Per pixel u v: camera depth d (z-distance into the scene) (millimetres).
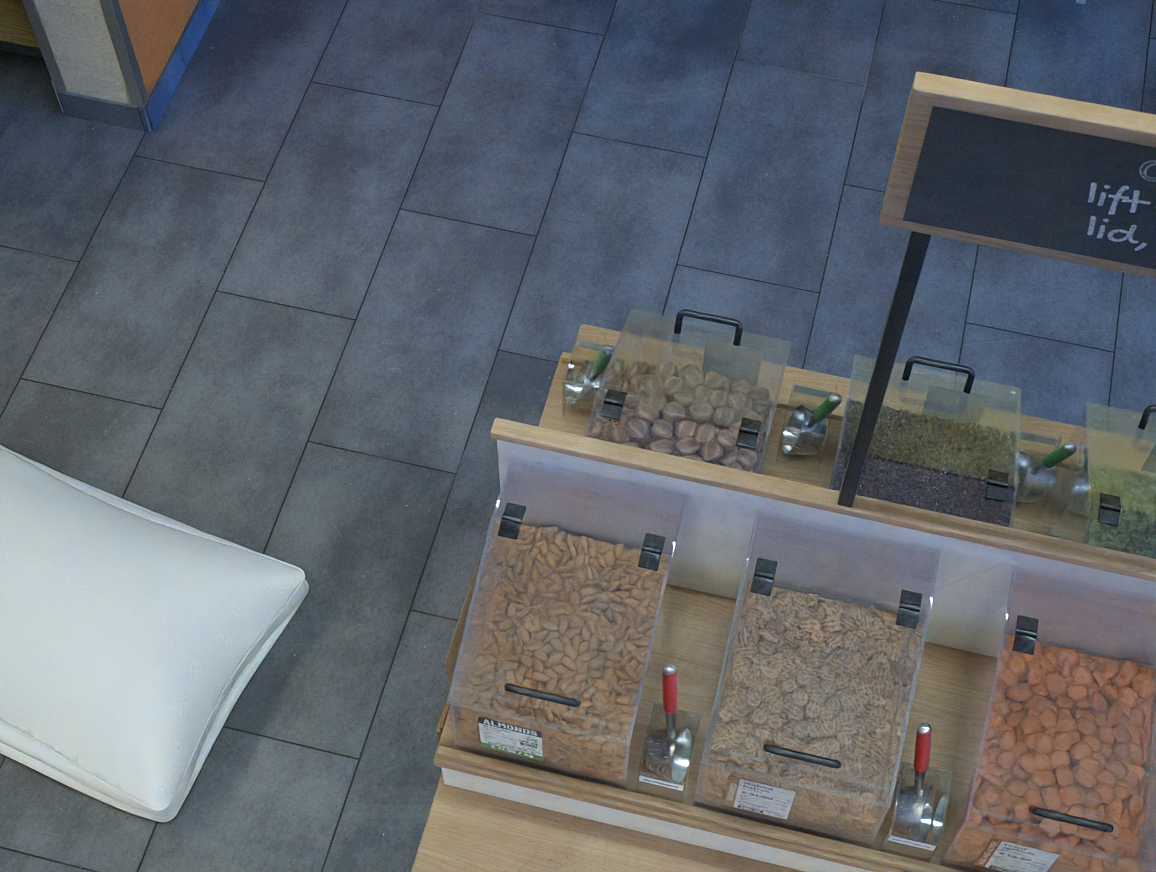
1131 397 3377
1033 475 2285
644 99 3781
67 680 2894
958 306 3490
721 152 3702
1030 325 3466
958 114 1401
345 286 3510
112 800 2912
